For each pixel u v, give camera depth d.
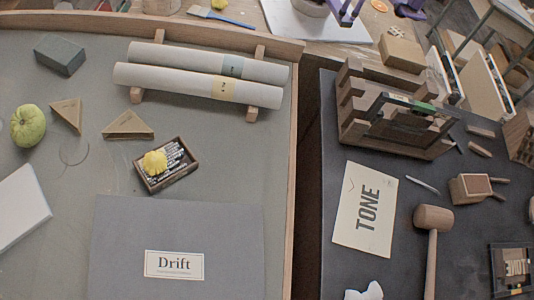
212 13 0.928
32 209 0.545
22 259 0.501
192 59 0.748
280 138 0.782
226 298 0.551
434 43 2.810
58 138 0.645
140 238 0.564
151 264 0.546
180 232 0.589
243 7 0.987
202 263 0.571
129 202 0.590
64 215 0.573
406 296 0.663
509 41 2.496
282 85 0.807
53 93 0.692
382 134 0.808
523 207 0.890
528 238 0.834
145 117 0.725
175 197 0.657
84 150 0.650
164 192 0.656
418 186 0.814
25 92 0.671
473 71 1.422
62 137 0.648
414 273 0.694
